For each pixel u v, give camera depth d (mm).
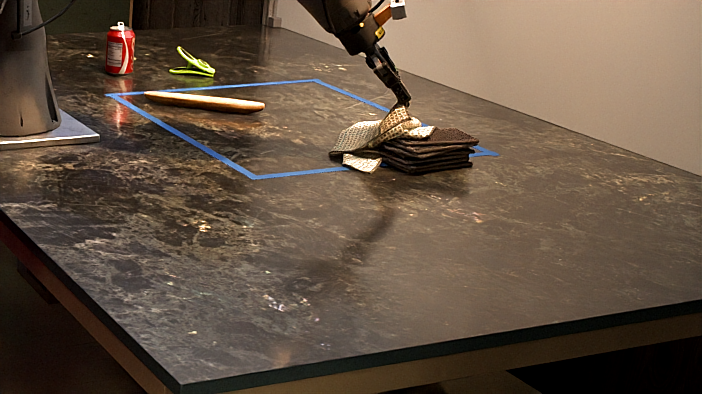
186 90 2710
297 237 1845
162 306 1588
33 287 2992
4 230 1953
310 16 3313
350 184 2100
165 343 1484
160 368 1430
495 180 2144
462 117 2553
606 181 2156
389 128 2185
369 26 2155
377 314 1583
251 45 3201
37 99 2288
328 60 3051
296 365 1438
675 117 2240
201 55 3066
